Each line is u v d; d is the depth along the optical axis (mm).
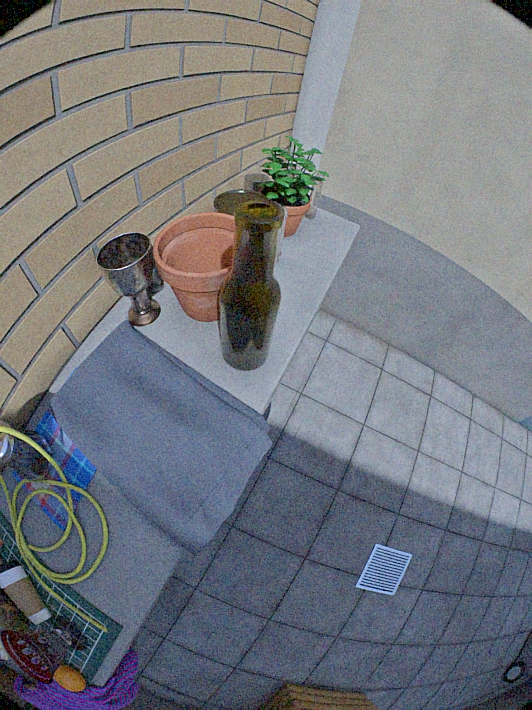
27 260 246
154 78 222
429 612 747
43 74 82
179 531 310
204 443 367
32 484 300
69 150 206
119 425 366
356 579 841
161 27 136
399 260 967
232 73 335
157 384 406
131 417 372
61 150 195
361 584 828
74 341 414
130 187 353
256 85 416
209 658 613
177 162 411
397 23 225
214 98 358
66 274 329
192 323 474
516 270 692
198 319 469
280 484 1003
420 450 1122
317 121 655
